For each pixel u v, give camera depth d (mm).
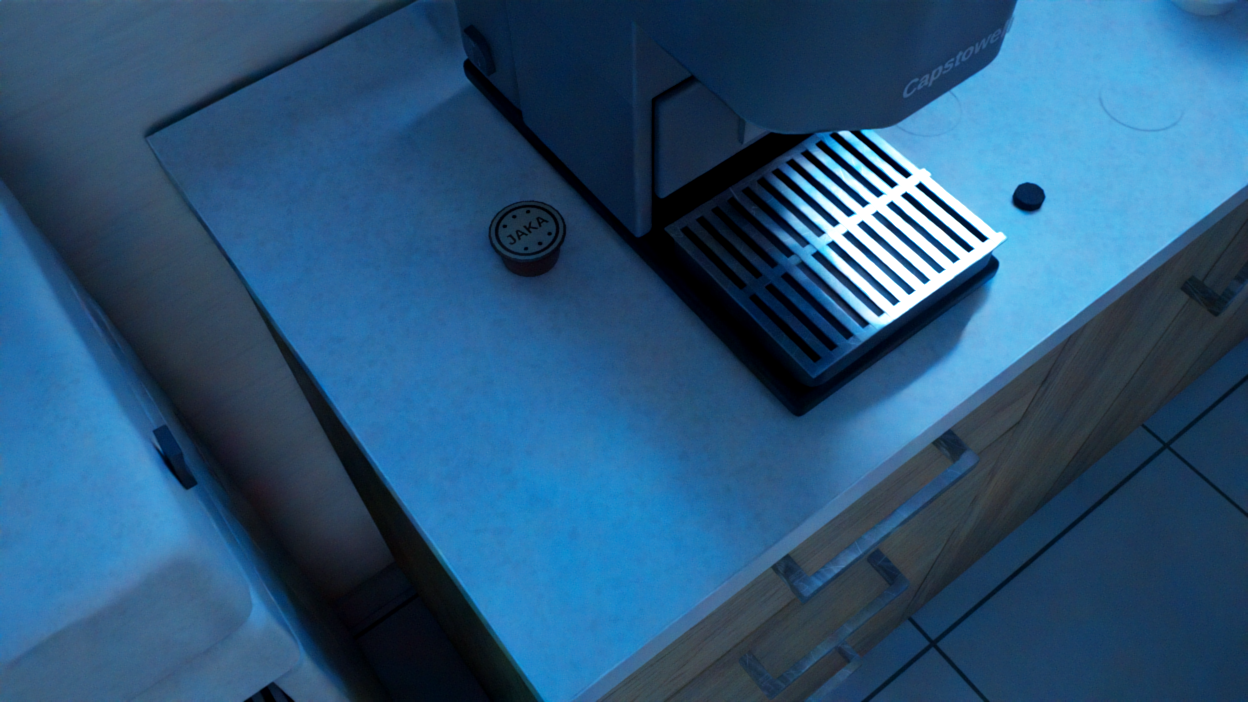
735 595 650
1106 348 858
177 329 851
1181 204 644
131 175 726
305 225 655
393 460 571
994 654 1363
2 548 422
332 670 668
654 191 593
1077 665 1352
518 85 636
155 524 427
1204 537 1435
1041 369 753
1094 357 852
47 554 420
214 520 544
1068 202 647
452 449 573
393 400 590
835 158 637
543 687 507
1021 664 1355
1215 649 1358
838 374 565
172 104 707
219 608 472
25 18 610
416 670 1374
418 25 744
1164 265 771
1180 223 637
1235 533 1436
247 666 525
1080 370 853
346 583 1328
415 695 1358
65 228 722
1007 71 705
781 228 586
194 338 870
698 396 586
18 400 457
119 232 752
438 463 569
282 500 1112
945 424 590
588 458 568
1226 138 670
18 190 681
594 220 651
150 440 487
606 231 646
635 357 600
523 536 546
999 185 656
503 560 540
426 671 1373
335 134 694
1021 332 601
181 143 694
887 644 1373
